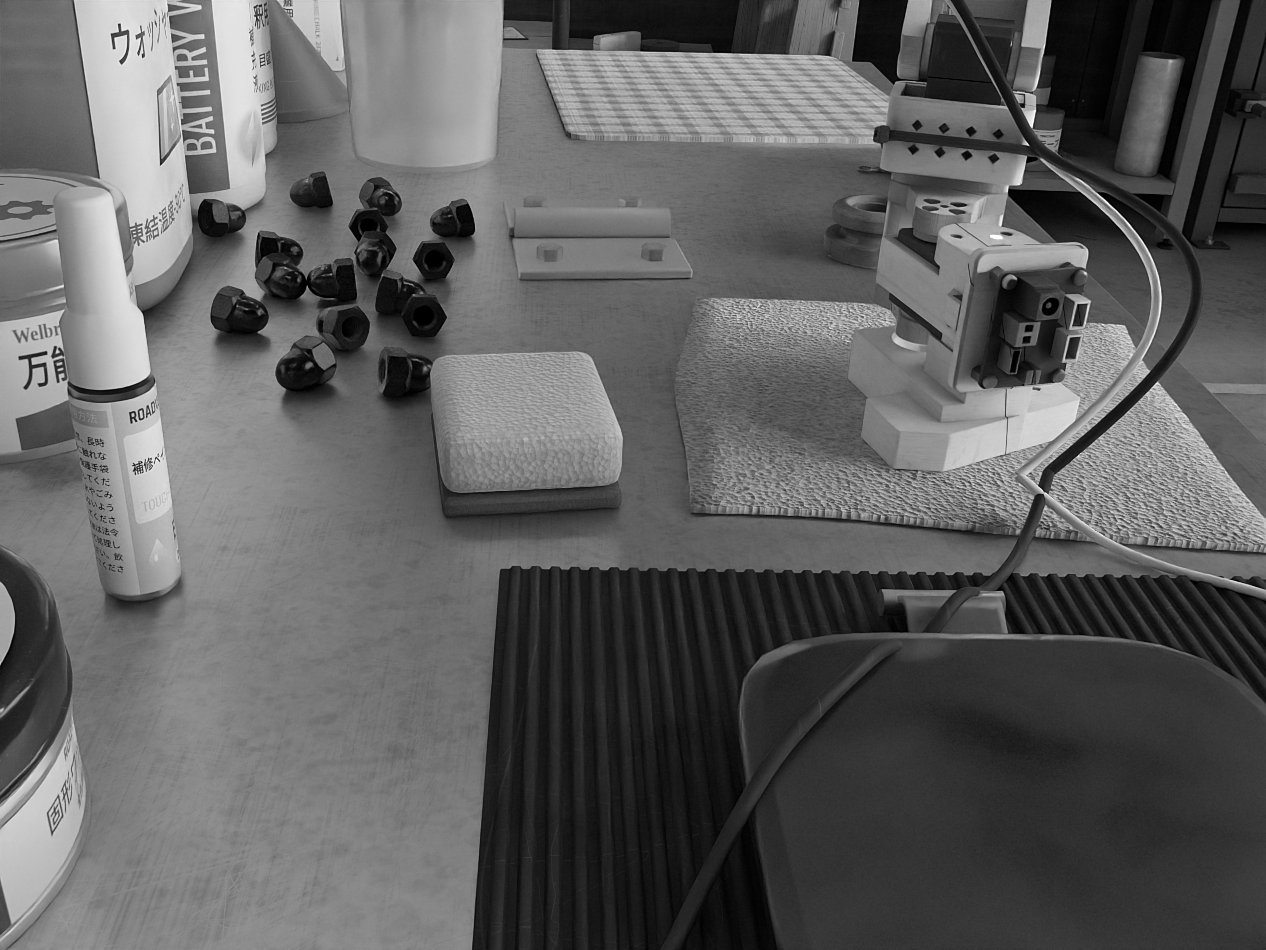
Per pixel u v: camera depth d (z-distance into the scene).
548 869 0.292
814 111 0.960
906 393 0.489
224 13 0.648
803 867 0.273
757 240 0.700
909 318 0.508
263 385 0.513
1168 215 3.455
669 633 0.376
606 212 0.676
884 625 0.382
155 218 0.559
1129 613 0.395
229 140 0.674
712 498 0.444
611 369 0.542
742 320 0.589
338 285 0.587
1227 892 0.270
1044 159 0.485
